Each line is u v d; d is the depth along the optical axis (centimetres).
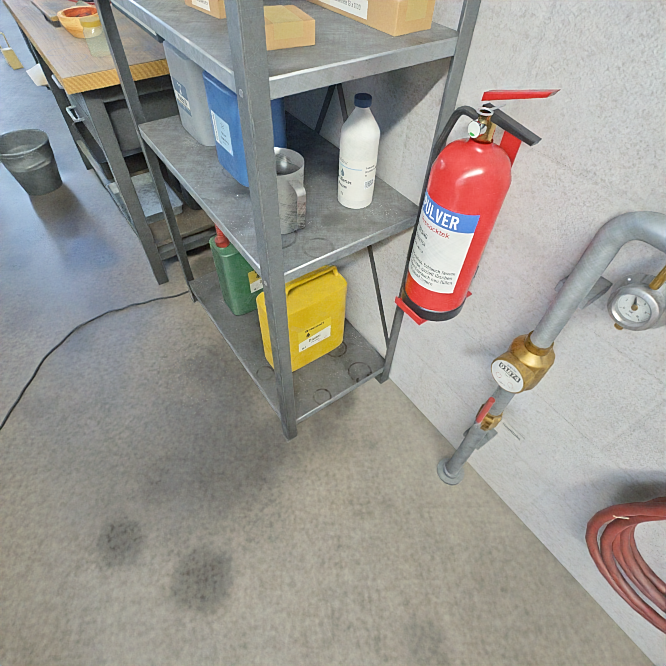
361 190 97.3
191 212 193.7
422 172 99.5
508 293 94.0
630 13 54.9
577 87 64.2
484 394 117.3
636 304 63.0
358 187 96.6
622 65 58.2
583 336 82.9
